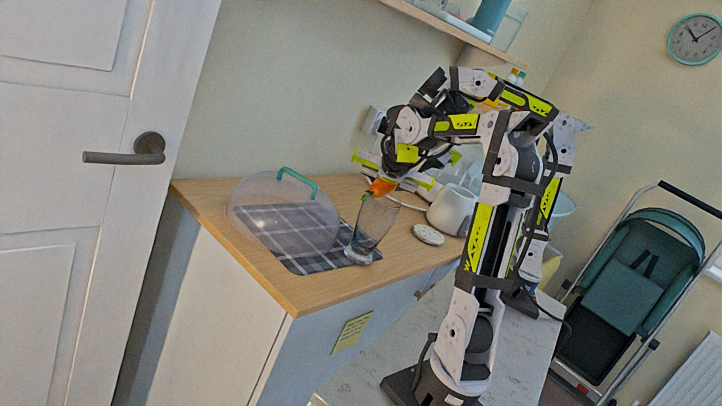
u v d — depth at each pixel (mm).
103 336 964
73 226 785
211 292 1009
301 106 1278
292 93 1228
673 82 2204
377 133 1511
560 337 2445
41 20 597
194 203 1015
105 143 748
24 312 806
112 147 760
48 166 703
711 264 2165
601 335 2350
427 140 890
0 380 844
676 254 2117
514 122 682
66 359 933
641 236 2194
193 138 1079
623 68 2324
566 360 2391
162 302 1128
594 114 2419
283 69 1161
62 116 679
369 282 1026
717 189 2132
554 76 2521
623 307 2160
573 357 2404
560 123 1051
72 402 1001
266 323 912
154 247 1131
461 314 706
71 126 696
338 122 1430
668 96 2220
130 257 905
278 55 1126
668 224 2006
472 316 686
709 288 2176
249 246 958
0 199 679
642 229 2196
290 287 894
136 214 862
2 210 689
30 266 769
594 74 2405
